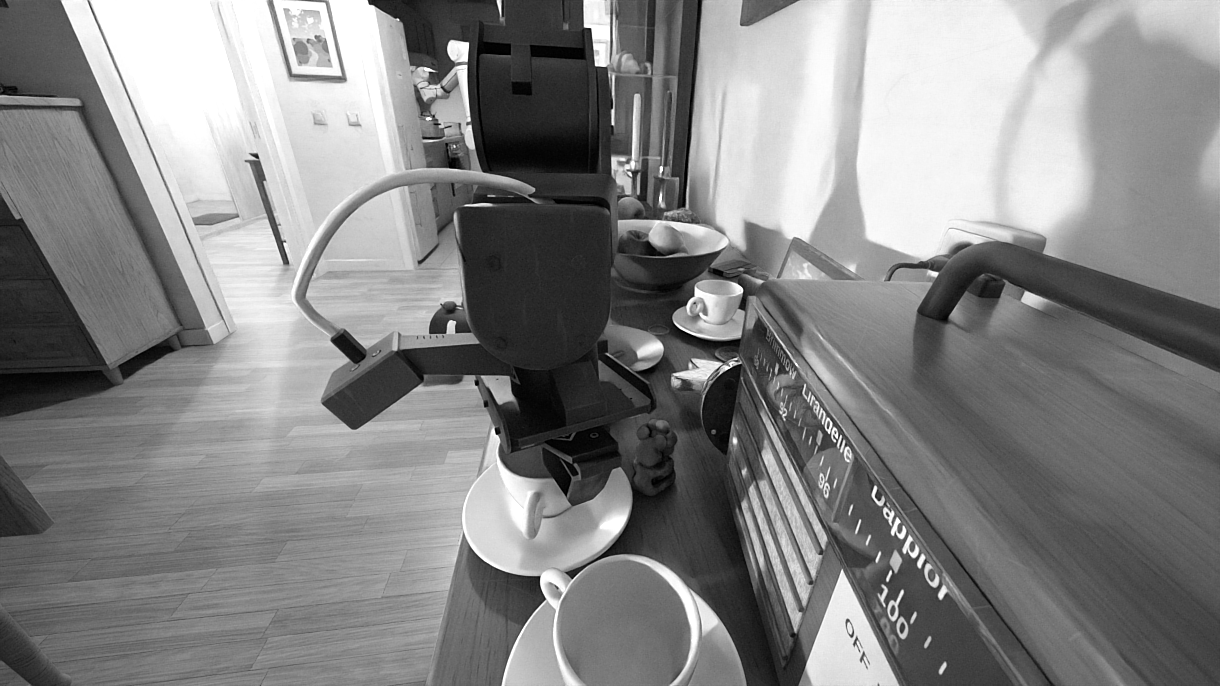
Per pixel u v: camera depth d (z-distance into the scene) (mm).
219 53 4427
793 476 200
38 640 1015
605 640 223
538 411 250
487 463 363
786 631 204
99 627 1045
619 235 854
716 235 798
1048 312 376
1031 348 175
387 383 220
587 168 240
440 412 1844
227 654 1003
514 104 210
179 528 1296
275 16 2693
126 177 1934
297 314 2676
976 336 184
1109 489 106
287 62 2800
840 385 161
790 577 198
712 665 225
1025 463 114
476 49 211
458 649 236
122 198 1952
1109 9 327
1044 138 375
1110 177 330
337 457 1584
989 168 424
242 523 1319
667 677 206
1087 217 346
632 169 1224
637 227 870
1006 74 405
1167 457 118
